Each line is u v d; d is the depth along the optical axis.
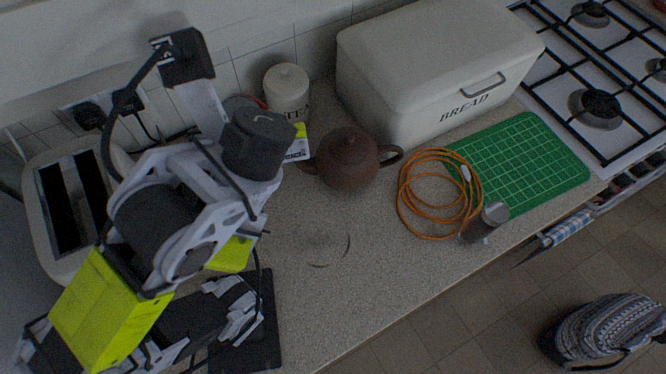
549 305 1.574
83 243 0.540
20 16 0.265
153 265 0.268
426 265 0.726
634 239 1.723
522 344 1.499
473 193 0.800
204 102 0.328
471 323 1.535
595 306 1.348
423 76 0.716
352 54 0.753
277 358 0.634
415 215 0.776
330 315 0.679
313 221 0.766
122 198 0.277
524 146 0.861
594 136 0.894
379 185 0.809
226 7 0.341
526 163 0.839
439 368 1.453
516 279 1.625
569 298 1.590
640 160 0.991
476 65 0.734
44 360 0.284
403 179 0.817
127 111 0.713
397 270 0.720
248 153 0.299
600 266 1.659
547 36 1.060
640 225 1.757
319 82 0.949
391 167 0.831
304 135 0.420
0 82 0.293
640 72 0.998
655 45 0.990
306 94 0.797
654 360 1.479
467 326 1.529
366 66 0.731
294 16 0.413
